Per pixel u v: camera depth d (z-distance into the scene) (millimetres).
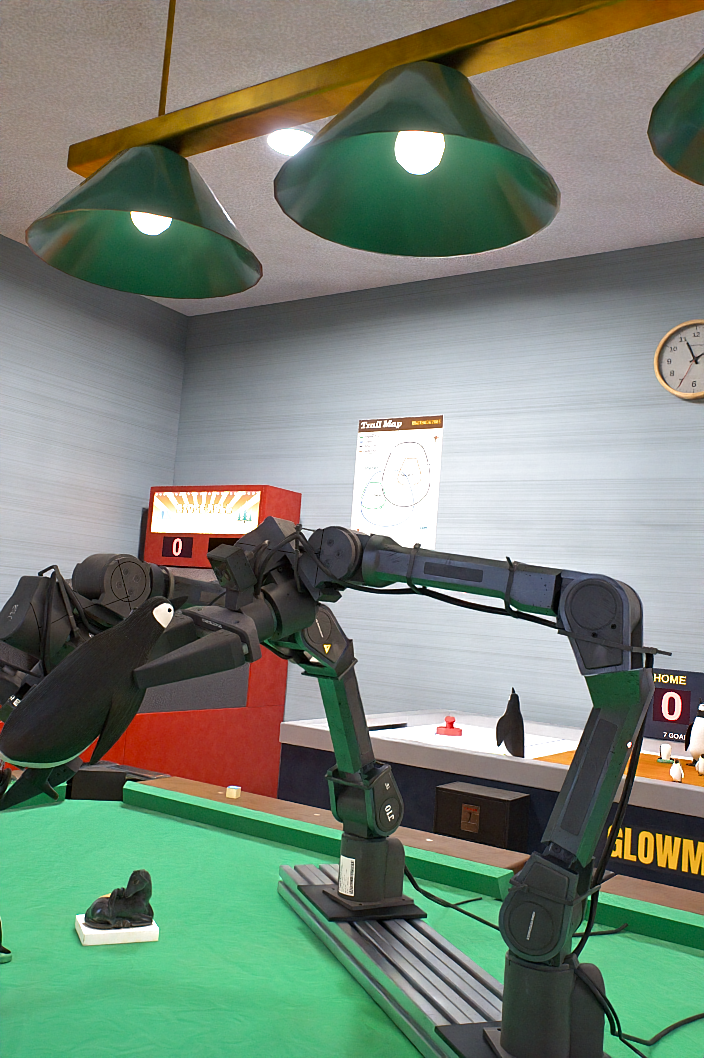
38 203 3799
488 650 3923
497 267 4102
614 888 1454
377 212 1246
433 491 4156
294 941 1227
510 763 2600
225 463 4869
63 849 1581
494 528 3975
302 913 1315
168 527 4623
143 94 2916
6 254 4186
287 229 3867
